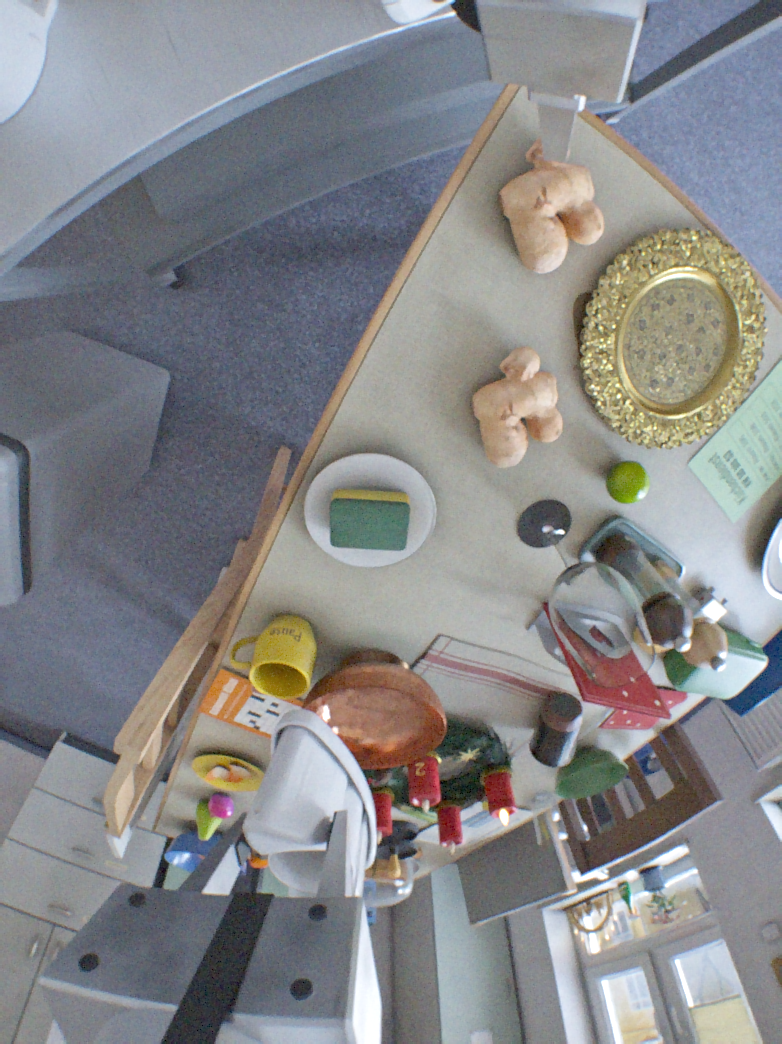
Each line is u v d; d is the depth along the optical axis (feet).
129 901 0.337
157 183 2.035
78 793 6.041
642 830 2.474
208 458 4.084
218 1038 0.202
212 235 2.521
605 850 2.623
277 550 1.727
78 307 3.262
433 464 1.547
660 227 1.115
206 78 0.918
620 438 1.496
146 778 2.219
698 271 1.151
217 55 0.884
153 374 3.362
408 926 7.390
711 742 5.829
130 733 1.391
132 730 1.404
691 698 2.389
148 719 1.475
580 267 1.198
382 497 1.498
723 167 2.667
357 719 2.119
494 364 1.365
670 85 1.716
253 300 3.355
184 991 0.239
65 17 0.744
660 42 2.174
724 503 1.638
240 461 4.111
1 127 0.897
